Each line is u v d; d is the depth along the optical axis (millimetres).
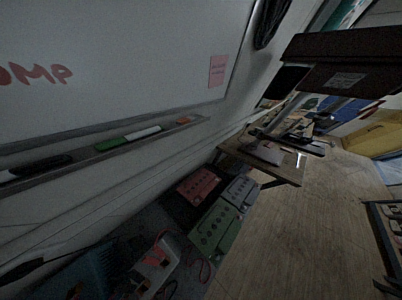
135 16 115
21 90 99
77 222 243
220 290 721
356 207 1238
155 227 564
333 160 1916
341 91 325
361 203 1281
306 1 315
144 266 345
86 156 157
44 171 132
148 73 161
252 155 702
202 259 475
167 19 134
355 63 283
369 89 293
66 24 92
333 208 1214
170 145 355
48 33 90
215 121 473
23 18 80
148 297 299
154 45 143
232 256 856
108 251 445
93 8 96
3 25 77
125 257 471
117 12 105
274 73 565
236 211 498
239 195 563
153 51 146
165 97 209
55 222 228
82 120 146
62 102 122
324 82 334
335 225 1075
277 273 796
